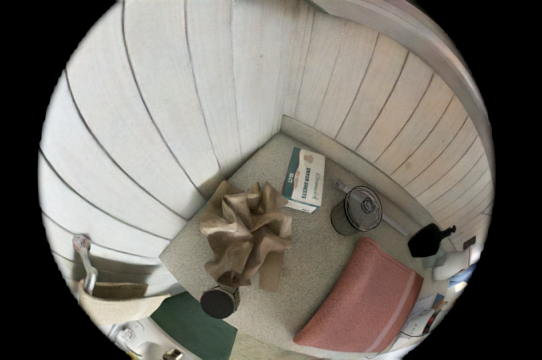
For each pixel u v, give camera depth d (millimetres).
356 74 259
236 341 595
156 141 172
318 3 106
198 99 204
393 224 352
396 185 366
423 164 260
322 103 393
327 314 199
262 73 285
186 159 250
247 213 319
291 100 440
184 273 272
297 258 321
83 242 61
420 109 187
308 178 381
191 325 344
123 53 53
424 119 192
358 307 205
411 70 143
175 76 138
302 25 224
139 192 178
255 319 224
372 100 280
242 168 458
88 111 52
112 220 133
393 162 346
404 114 235
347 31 181
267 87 336
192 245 318
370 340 111
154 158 182
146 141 155
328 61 279
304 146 529
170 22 70
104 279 96
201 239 330
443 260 170
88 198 82
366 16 81
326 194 425
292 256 324
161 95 139
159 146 181
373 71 222
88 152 71
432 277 188
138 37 54
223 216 340
